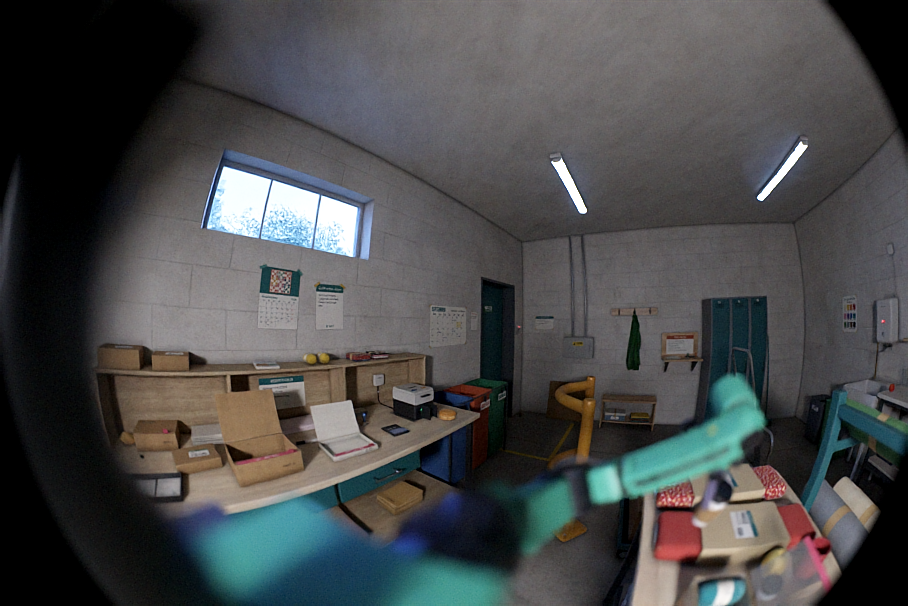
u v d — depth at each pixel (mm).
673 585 229
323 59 903
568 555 1079
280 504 117
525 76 1122
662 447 267
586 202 2714
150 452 455
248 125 1056
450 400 2385
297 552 80
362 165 1835
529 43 886
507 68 1075
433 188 2552
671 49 659
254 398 919
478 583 80
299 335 1434
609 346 3484
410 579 80
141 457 387
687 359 2556
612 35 719
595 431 3068
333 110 1333
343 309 1715
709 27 408
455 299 2801
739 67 511
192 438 687
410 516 180
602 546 1086
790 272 1803
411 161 2065
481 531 143
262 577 53
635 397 3080
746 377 1937
